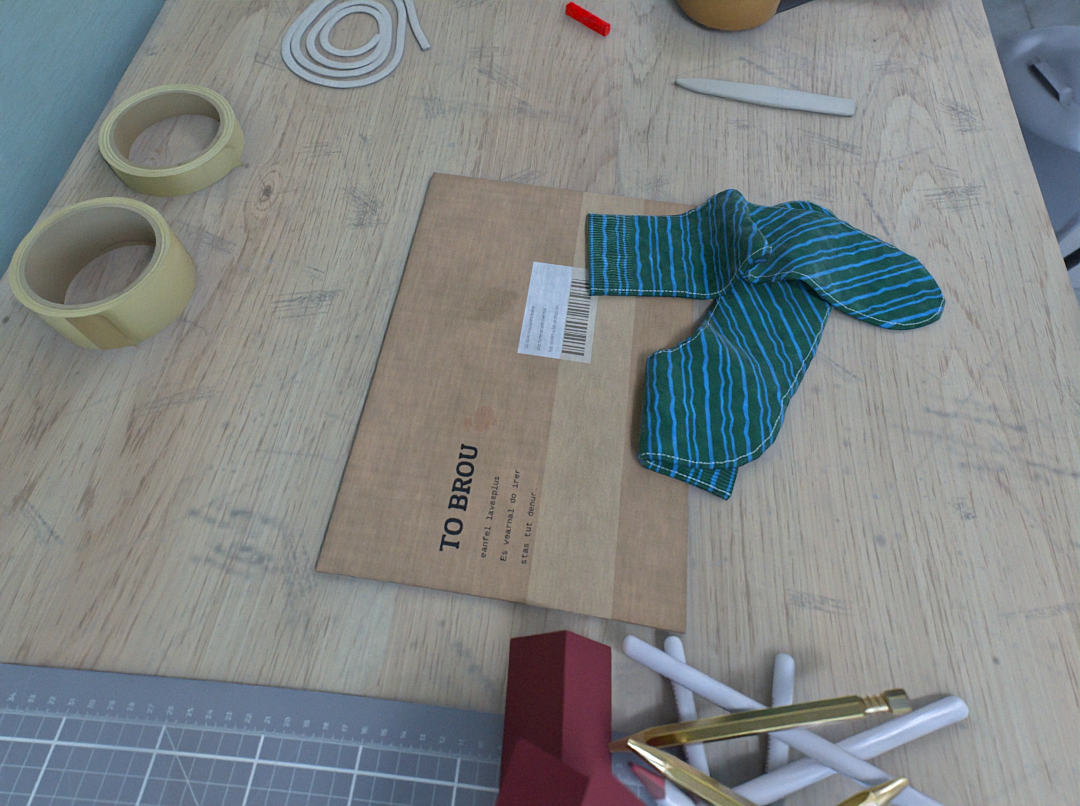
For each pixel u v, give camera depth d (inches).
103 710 15.85
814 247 21.25
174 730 15.67
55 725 15.73
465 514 17.81
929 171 23.97
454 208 22.66
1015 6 72.98
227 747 15.52
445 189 23.06
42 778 15.29
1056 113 32.93
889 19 27.82
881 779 14.57
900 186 23.62
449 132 24.57
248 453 18.73
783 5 28.08
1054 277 21.92
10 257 22.67
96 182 23.19
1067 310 21.34
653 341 20.34
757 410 19.02
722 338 19.89
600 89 25.76
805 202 22.95
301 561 17.41
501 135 24.54
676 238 21.94
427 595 17.06
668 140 24.54
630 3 28.20
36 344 20.27
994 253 22.32
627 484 18.25
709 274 21.10
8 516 17.95
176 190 22.74
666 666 15.65
